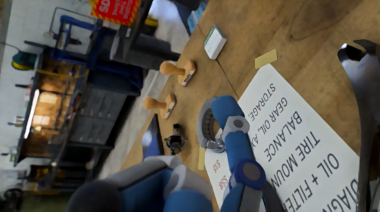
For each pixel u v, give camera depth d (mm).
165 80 3361
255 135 343
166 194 108
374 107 207
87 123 4324
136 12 1899
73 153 5694
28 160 5478
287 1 359
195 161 458
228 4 508
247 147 153
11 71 4250
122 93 4154
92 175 5886
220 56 481
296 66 314
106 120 4392
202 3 2339
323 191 243
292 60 322
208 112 431
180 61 649
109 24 1940
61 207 5855
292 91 308
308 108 282
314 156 261
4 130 4885
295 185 271
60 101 4789
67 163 5830
